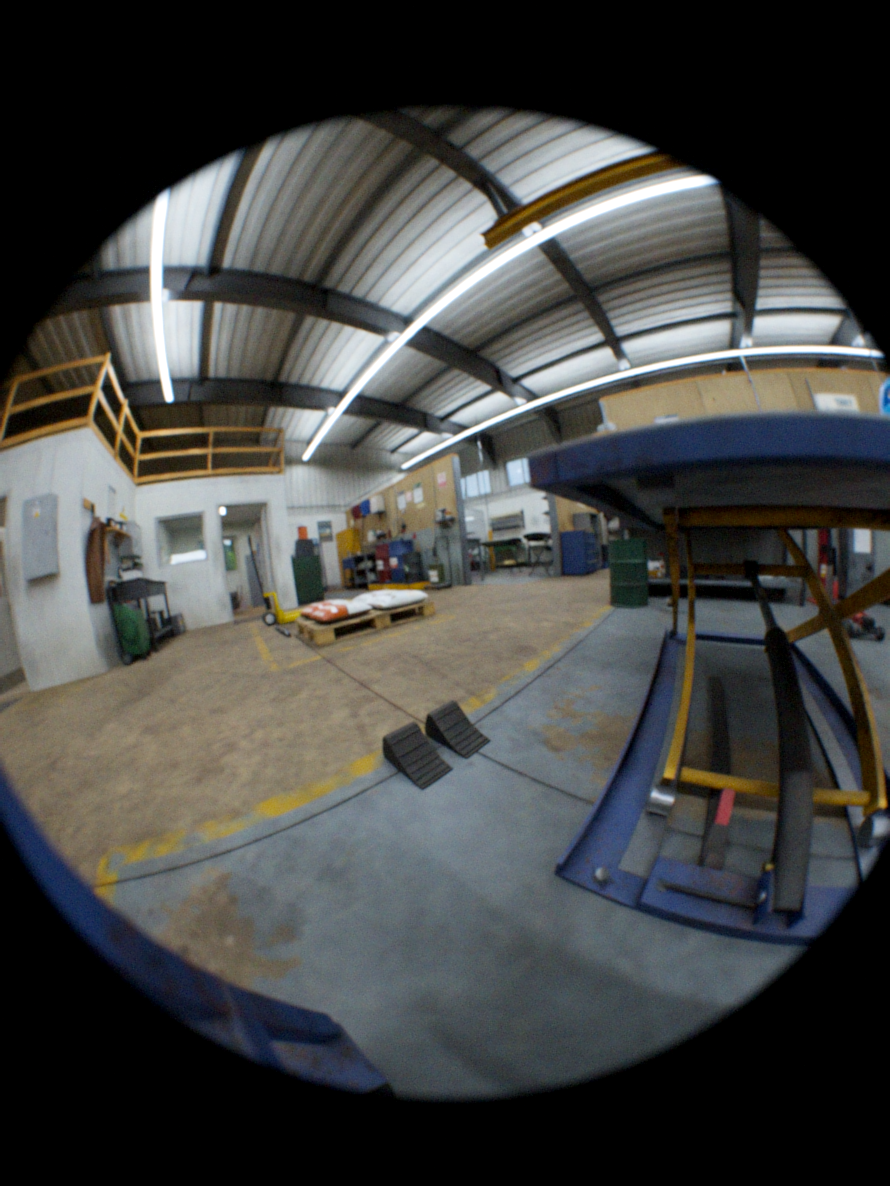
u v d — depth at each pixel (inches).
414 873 14.18
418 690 45.63
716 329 82.04
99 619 56.69
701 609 67.26
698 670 34.80
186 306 53.11
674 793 13.85
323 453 305.34
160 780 18.67
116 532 69.31
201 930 5.44
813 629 18.69
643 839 12.77
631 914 7.86
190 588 133.92
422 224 53.32
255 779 23.20
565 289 94.97
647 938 5.82
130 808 12.68
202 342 84.60
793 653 26.87
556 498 192.78
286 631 96.17
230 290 54.18
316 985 4.82
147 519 107.77
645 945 5.44
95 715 27.28
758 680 25.77
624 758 21.83
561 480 10.81
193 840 12.89
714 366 124.29
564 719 31.94
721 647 39.96
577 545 188.81
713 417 5.58
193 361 97.18
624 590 82.64
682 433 6.65
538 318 122.28
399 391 221.98
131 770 18.14
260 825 17.07
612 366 172.58
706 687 29.61
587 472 9.86
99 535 53.55
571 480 10.54
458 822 19.00
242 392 145.04
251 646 83.68
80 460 37.48
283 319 99.25
